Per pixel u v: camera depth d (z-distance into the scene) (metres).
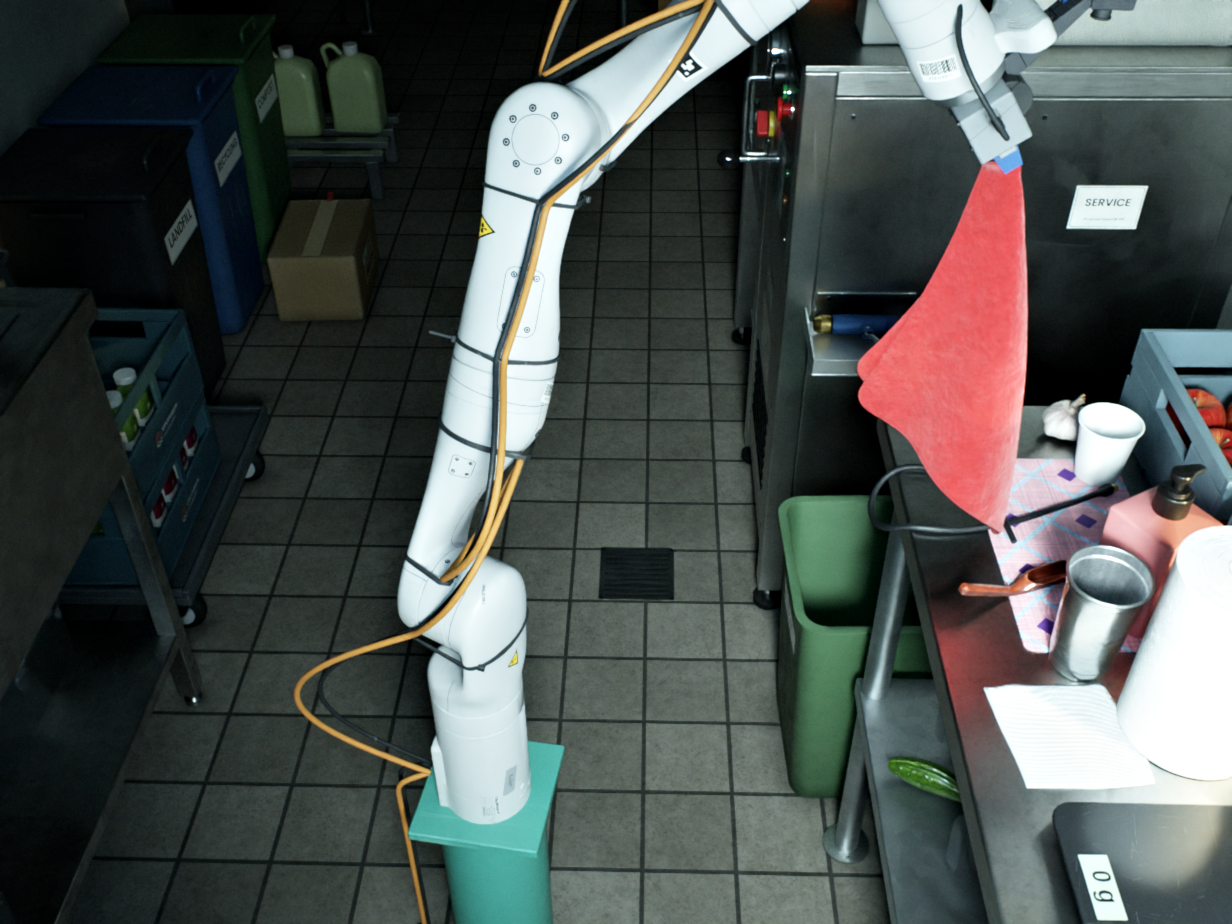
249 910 2.011
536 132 0.973
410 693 2.369
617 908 2.008
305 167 4.200
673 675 2.398
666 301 3.491
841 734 2.044
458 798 1.259
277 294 3.375
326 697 2.363
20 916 1.788
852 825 2.033
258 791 2.194
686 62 0.987
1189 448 1.335
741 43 0.971
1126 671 1.218
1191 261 2.004
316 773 2.224
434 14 5.397
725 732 2.288
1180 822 1.060
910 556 1.377
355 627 2.507
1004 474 1.257
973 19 0.980
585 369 3.228
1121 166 1.904
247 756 2.255
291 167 3.934
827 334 2.062
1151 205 1.944
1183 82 1.821
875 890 2.029
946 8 0.965
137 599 2.371
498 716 1.177
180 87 3.103
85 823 1.911
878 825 1.677
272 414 3.085
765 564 2.460
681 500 2.809
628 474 2.885
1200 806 1.073
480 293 1.024
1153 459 1.430
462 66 4.913
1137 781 1.114
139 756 2.257
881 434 1.558
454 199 4.001
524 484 2.860
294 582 2.612
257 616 2.534
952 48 0.985
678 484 2.854
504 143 0.983
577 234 3.807
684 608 2.540
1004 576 1.323
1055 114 1.855
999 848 1.063
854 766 1.943
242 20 3.488
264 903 2.021
